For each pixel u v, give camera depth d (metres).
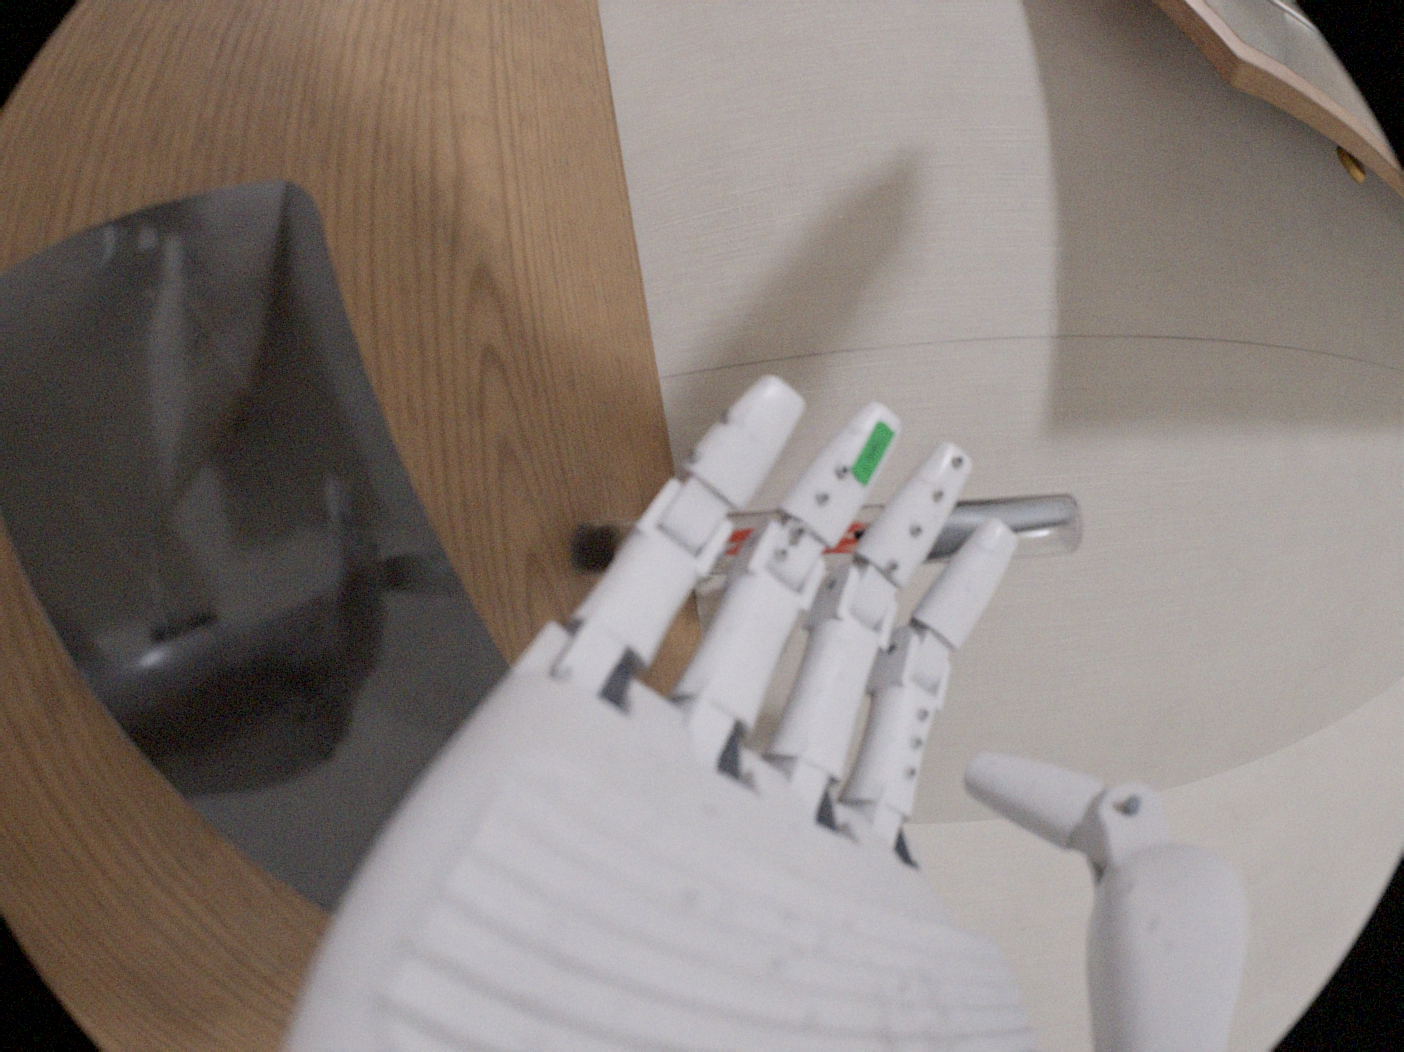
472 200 0.111
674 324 0.219
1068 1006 0.093
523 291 0.134
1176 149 0.102
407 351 0.095
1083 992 0.095
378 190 0.081
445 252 0.103
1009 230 0.156
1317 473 0.104
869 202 0.174
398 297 0.091
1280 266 0.089
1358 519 0.085
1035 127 0.133
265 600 0.056
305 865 0.050
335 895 0.053
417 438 0.098
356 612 0.072
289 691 0.057
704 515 0.086
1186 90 0.081
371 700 0.072
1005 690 0.211
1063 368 0.164
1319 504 0.106
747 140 0.181
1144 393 0.151
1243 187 0.086
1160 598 0.168
